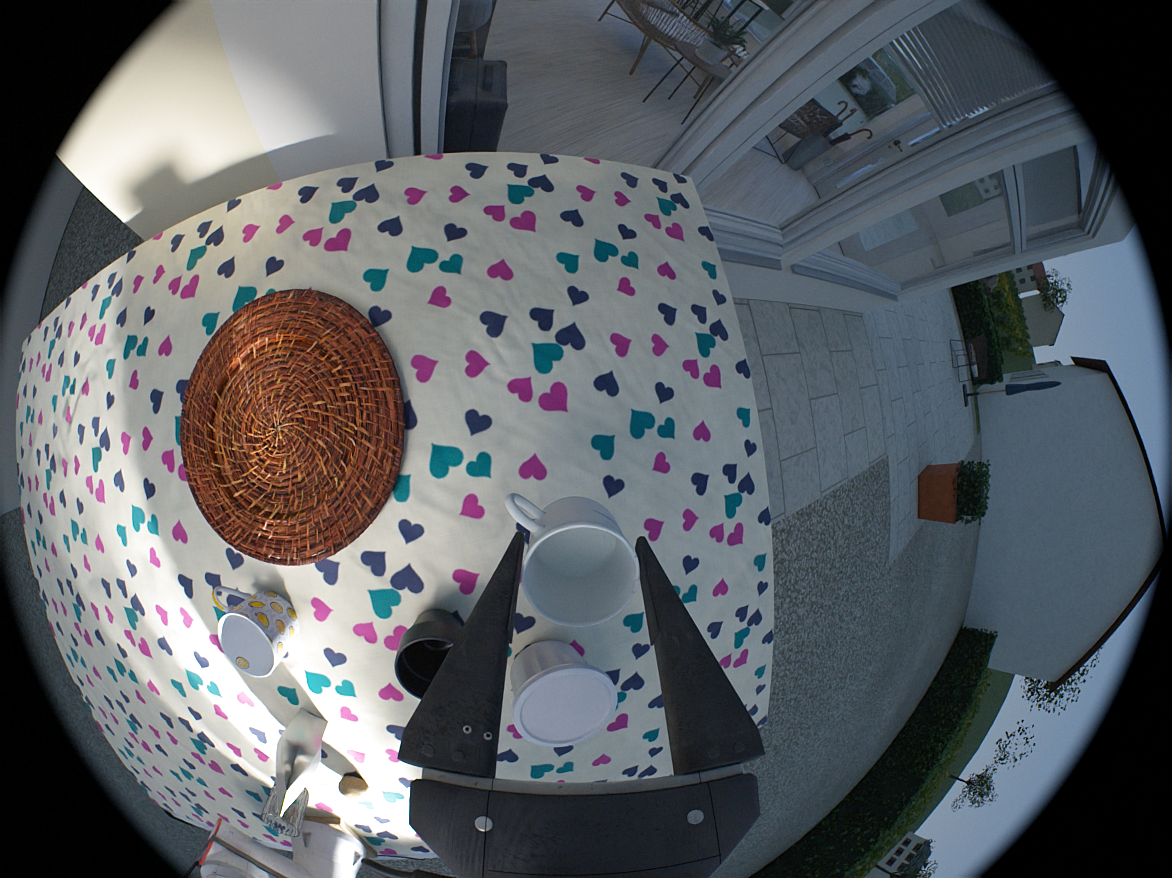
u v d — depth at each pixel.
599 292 0.462
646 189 0.505
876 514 2.262
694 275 0.522
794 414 1.854
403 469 0.369
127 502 0.205
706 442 0.508
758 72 0.369
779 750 1.860
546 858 0.053
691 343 0.509
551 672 0.318
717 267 0.543
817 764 2.146
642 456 0.470
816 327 2.013
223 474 0.281
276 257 0.312
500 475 0.407
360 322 0.342
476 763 0.083
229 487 0.284
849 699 2.249
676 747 0.095
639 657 0.456
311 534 0.313
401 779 0.317
